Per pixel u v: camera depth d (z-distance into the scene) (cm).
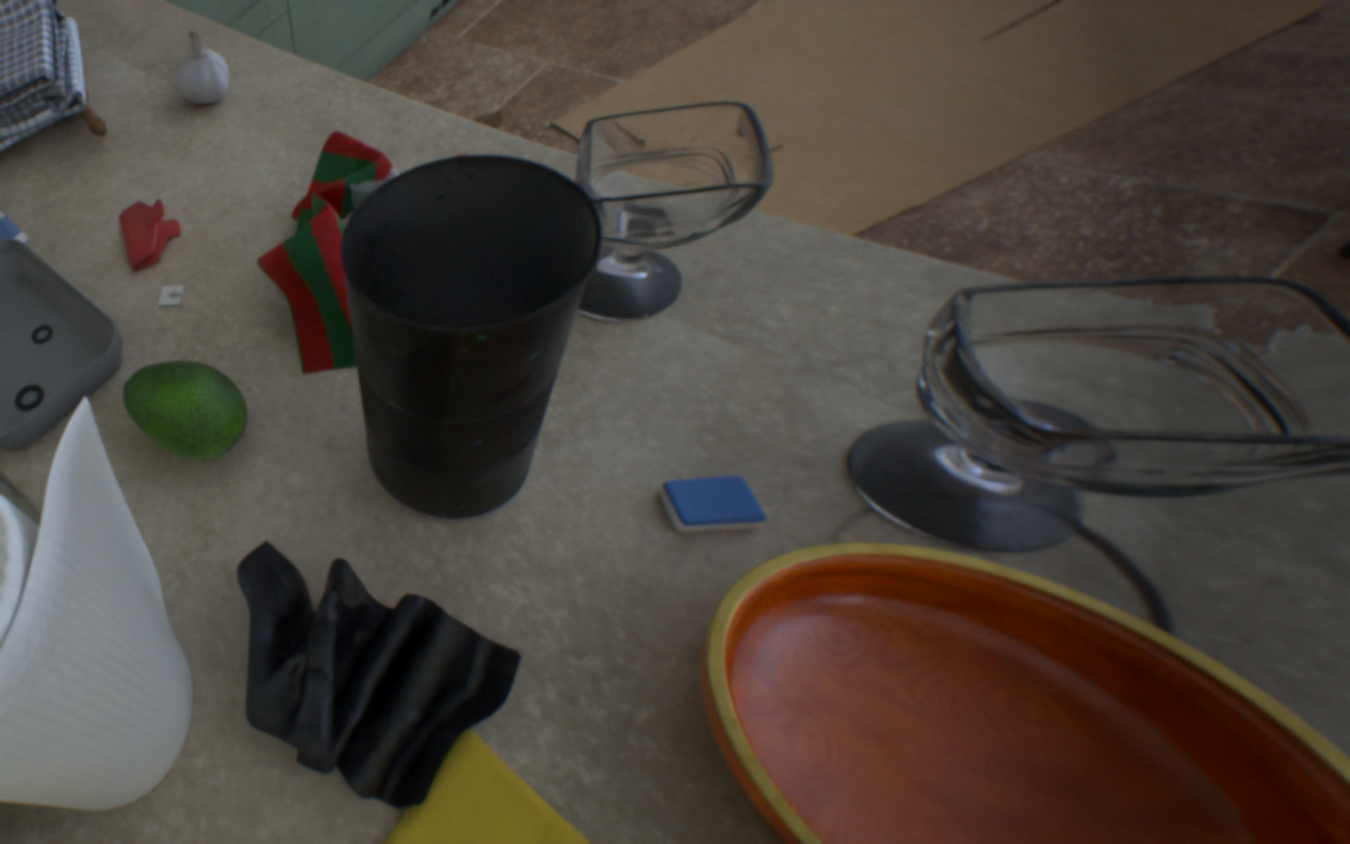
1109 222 140.0
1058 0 168.7
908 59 169.3
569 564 39.9
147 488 49.1
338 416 48.6
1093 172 146.1
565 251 31.5
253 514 46.0
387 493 44.2
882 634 34.6
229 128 70.7
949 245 143.7
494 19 217.6
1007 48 164.6
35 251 67.2
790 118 168.2
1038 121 153.4
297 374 51.5
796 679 34.5
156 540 46.7
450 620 35.3
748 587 32.6
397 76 215.1
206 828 37.1
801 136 164.7
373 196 32.0
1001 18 169.2
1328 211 134.1
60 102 71.1
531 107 192.7
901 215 149.3
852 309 44.7
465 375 29.2
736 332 45.5
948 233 145.1
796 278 46.6
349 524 44.0
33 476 52.2
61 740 27.4
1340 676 33.0
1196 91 150.4
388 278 37.3
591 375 46.0
